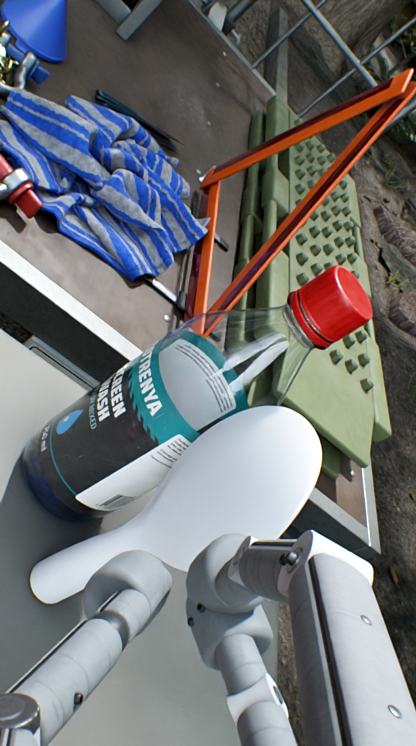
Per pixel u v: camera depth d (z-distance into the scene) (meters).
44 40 0.983
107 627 0.180
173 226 1.013
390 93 0.818
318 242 1.250
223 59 1.646
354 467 1.106
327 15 6.059
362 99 0.867
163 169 1.031
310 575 0.124
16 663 0.382
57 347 0.801
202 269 0.958
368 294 1.322
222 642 0.198
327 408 0.974
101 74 1.118
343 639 0.102
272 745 0.170
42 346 0.795
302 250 1.169
